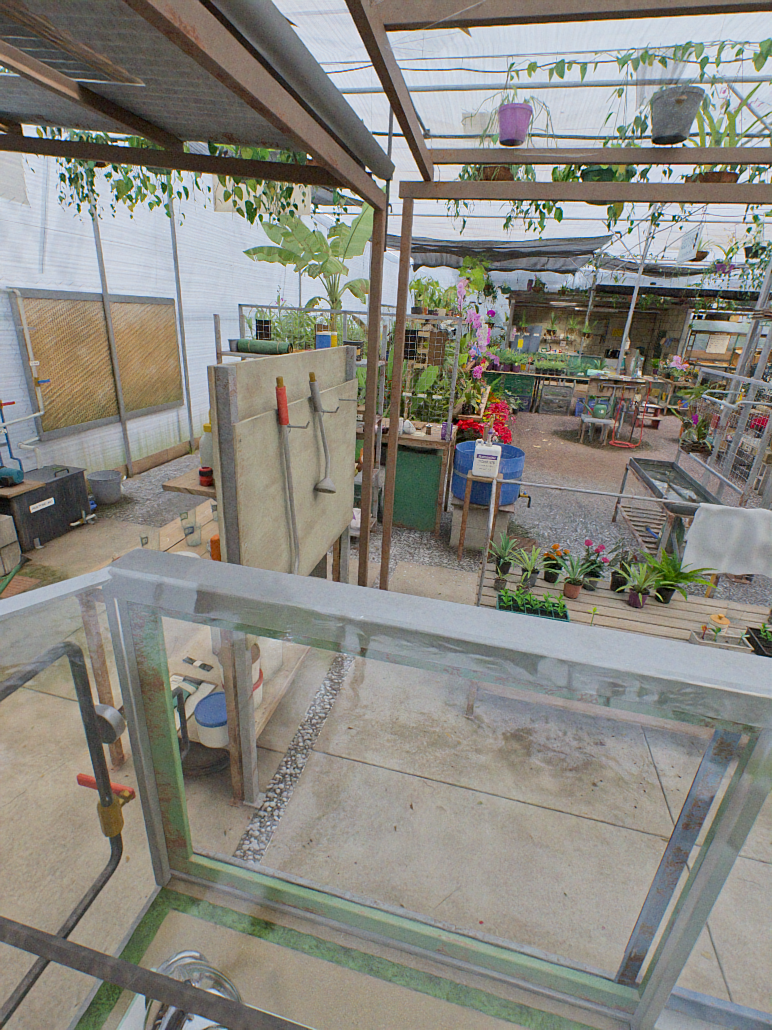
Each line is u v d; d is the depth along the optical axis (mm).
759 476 5910
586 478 6142
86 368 4501
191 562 672
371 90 3539
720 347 15338
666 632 2140
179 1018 593
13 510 3450
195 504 4629
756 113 3103
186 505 4593
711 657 541
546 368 10049
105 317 4620
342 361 2291
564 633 567
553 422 9521
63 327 4208
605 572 3818
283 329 7716
